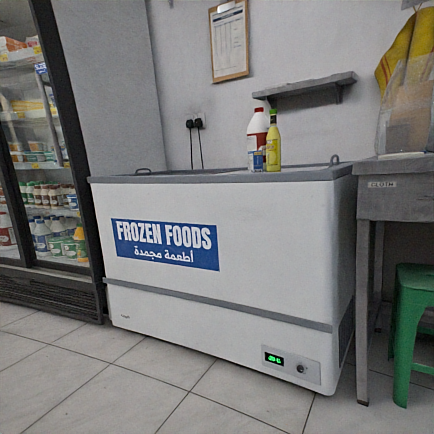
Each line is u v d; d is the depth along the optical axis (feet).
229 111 5.993
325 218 3.386
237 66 5.650
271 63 5.425
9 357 5.497
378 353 4.906
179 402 4.142
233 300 4.270
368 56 4.756
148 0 6.336
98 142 5.485
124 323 5.605
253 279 4.025
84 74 5.250
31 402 4.456
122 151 5.911
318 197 3.362
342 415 3.858
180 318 4.877
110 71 5.647
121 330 5.920
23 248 6.527
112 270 5.438
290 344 3.976
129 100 6.004
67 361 5.195
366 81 4.823
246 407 3.995
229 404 4.053
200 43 5.989
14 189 6.356
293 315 3.855
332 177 3.253
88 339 5.739
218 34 5.704
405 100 4.131
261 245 3.846
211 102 6.141
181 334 4.945
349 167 3.939
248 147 4.758
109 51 5.626
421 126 4.089
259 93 5.196
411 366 3.837
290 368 4.049
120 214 5.007
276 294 3.905
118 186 4.875
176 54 6.291
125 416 4.026
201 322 4.670
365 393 3.935
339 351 4.099
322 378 3.865
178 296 4.762
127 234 5.035
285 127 5.532
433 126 4.512
